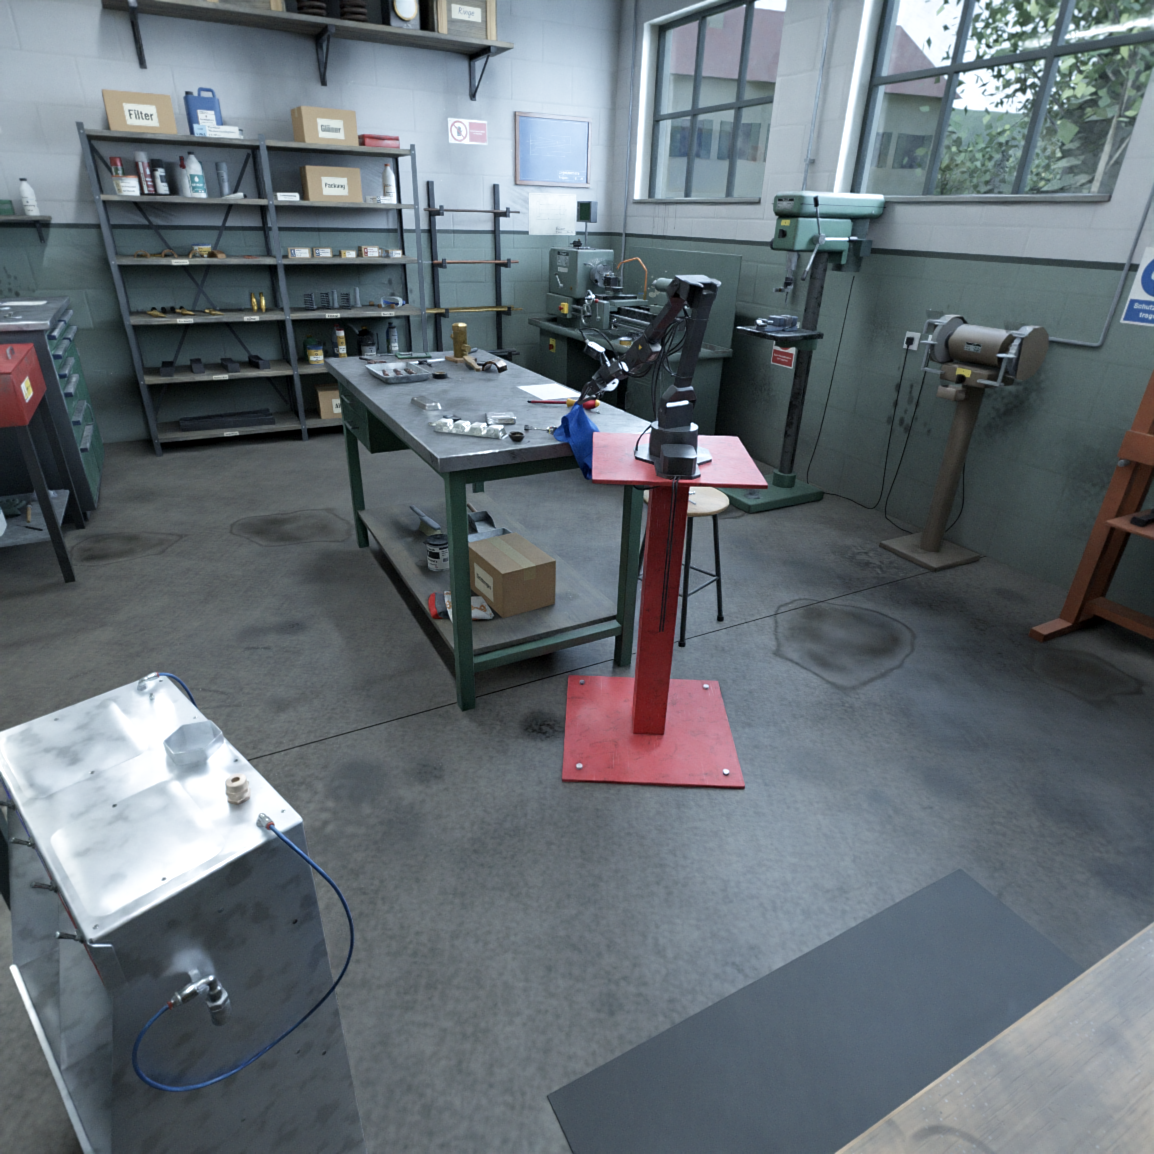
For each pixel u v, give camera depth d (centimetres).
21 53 406.0
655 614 211.9
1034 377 329.5
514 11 510.4
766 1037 147.5
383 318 554.1
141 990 79.3
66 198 440.2
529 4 513.0
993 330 314.1
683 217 523.8
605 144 578.4
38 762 95.8
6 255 438.1
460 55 506.1
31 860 109.9
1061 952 166.5
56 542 308.8
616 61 556.3
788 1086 139.3
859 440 423.0
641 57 531.2
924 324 372.5
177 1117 89.1
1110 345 300.3
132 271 470.0
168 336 493.9
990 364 316.2
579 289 546.7
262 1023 94.5
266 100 465.9
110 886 78.7
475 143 533.4
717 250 498.8
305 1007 99.5
